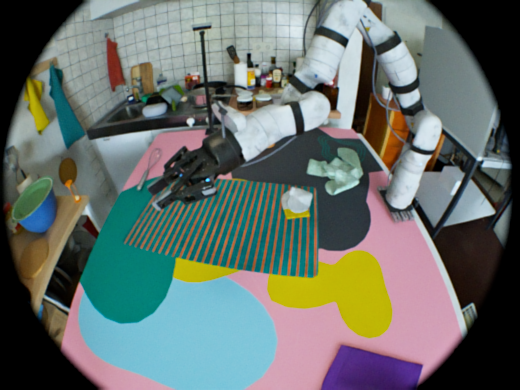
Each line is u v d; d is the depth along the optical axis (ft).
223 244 1.975
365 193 2.457
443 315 1.205
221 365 1.163
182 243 1.977
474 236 4.711
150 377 1.017
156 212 2.279
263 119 1.242
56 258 1.651
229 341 1.310
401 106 1.690
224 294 1.607
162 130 4.014
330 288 1.612
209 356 1.211
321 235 2.031
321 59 1.193
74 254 2.632
